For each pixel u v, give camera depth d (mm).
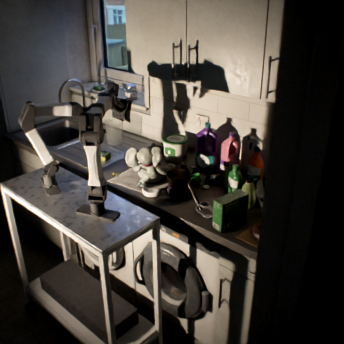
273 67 1605
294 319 540
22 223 3383
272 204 514
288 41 427
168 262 2059
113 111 2038
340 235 464
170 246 2059
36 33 2777
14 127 2861
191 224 1812
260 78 1661
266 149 2139
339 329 560
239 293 1815
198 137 2200
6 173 3091
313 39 409
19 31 2679
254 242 1671
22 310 2551
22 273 2391
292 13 414
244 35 1642
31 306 2520
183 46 1868
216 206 1712
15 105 2817
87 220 1817
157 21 1919
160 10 1884
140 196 2027
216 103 2255
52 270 2417
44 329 2413
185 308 2099
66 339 2347
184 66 1904
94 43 3076
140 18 1983
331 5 376
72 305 2175
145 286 2290
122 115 2014
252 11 1582
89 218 1831
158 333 2136
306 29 410
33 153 2592
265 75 1641
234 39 1679
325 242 481
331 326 535
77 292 2249
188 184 1931
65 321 2210
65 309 2268
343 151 428
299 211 478
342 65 389
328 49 392
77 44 3056
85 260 2766
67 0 2880
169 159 2358
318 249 491
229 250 1765
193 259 1996
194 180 2106
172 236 2046
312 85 415
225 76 1772
